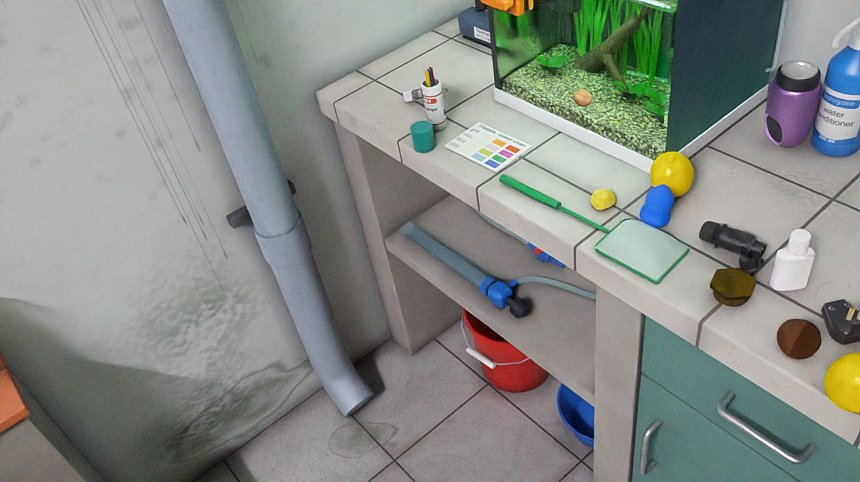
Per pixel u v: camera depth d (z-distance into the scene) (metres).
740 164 1.075
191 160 1.334
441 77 1.389
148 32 1.177
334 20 1.393
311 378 1.829
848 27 0.908
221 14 1.137
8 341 1.264
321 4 1.359
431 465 1.661
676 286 0.922
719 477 1.072
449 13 1.570
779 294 0.887
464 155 1.189
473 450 1.673
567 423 1.590
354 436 1.749
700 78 1.017
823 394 0.780
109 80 1.172
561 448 1.642
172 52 1.218
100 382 1.427
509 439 1.679
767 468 0.968
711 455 1.057
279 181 1.356
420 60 1.450
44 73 1.104
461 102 1.314
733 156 1.090
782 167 1.056
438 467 1.654
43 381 1.344
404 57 1.469
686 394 1.025
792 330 0.809
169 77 1.234
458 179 1.157
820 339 0.801
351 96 1.388
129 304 1.389
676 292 0.915
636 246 0.950
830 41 1.085
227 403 1.679
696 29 0.952
